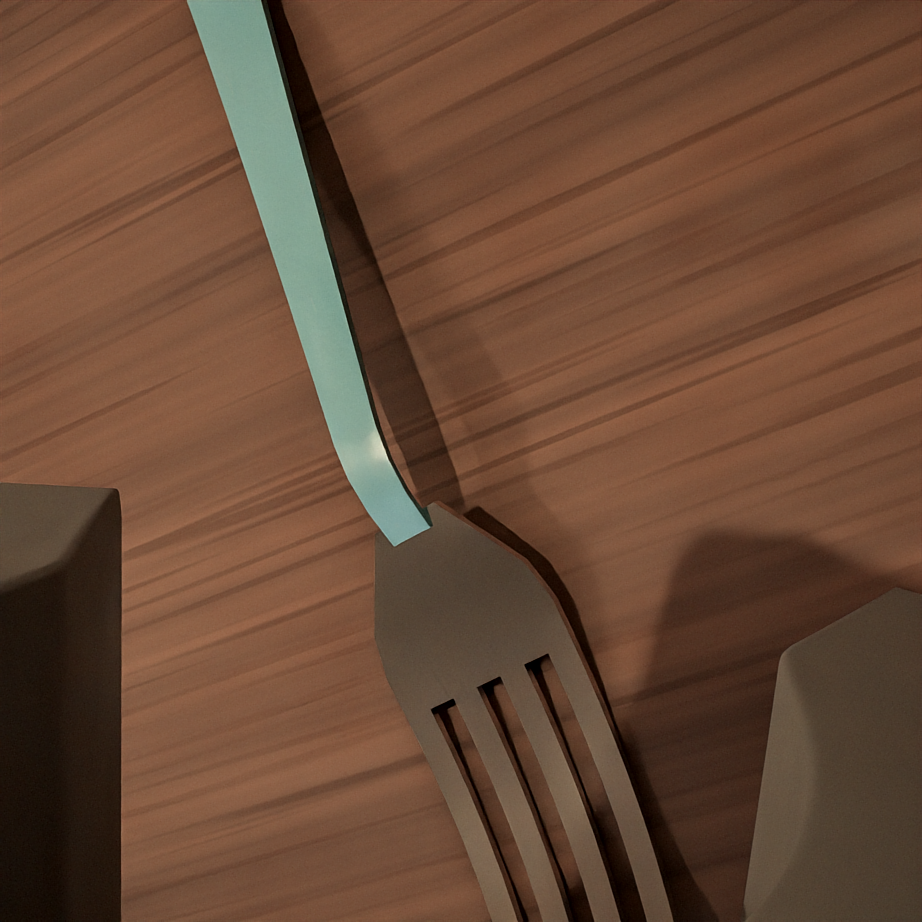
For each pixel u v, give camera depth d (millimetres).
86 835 130
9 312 270
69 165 266
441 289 234
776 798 101
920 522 202
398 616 228
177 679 251
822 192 210
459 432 232
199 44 256
